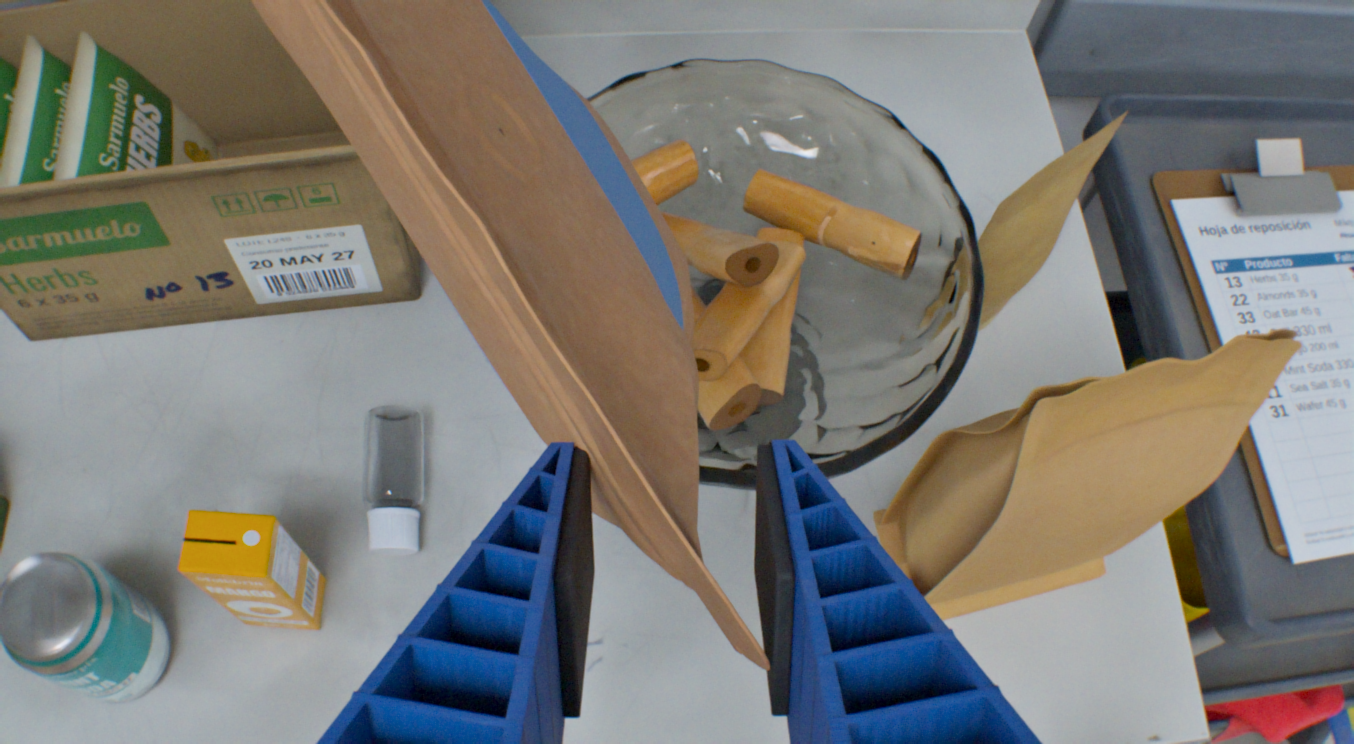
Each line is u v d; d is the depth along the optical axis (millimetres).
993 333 760
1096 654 668
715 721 642
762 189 634
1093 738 646
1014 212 619
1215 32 906
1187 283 832
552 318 155
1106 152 865
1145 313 819
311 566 629
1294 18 892
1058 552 587
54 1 793
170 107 700
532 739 102
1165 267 840
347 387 719
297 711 630
